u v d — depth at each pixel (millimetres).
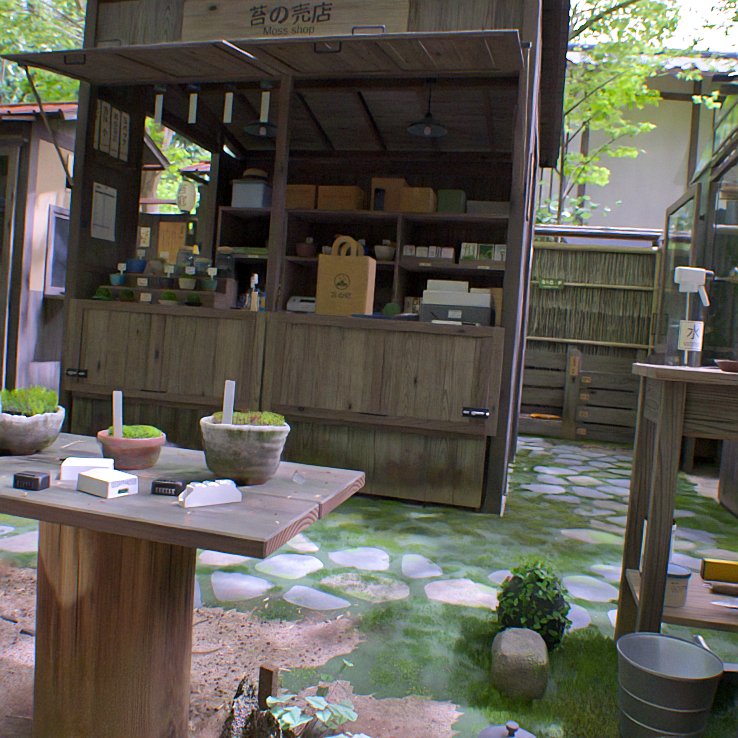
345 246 3654
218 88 4352
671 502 1400
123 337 3442
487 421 3002
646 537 1440
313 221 5182
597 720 1363
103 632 1034
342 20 3136
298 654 1589
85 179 3519
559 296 6594
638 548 1706
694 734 1239
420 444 3102
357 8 3117
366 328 3139
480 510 3094
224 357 3306
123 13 3445
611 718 1377
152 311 3391
